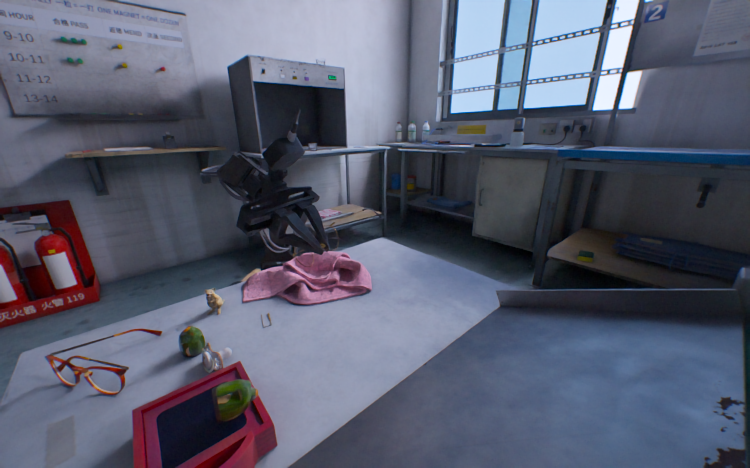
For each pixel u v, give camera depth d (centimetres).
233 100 209.0
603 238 200.5
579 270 199.7
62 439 33.8
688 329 32.7
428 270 72.4
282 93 231.4
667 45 171.2
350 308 57.5
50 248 159.2
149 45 180.2
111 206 188.2
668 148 168.5
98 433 34.4
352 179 306.5
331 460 28.5
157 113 190.6
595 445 22.3
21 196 162.6
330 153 212.0
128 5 170.2
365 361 44.2
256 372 42.6
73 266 169.6
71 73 162.6
